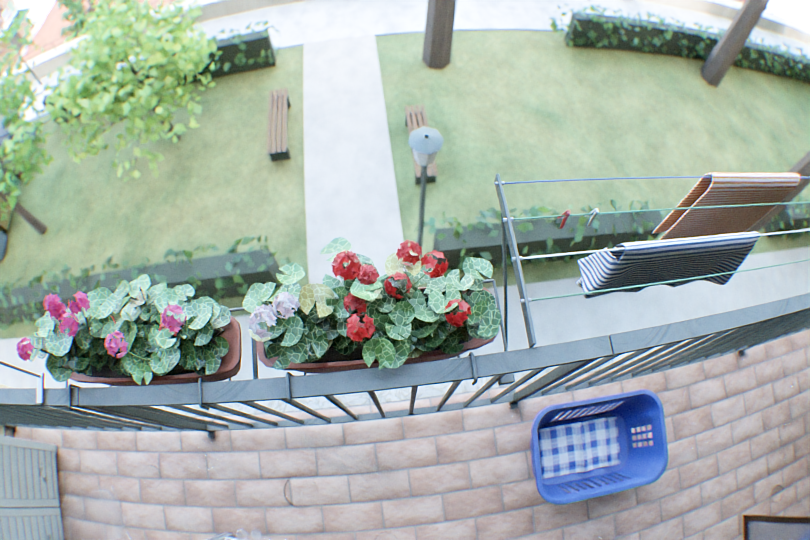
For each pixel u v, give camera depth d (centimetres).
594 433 191.5
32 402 100.7
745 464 180.6
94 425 179.8
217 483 189.0
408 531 181.4
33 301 759.3
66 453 191.5
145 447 194.0
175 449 194.0
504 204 112.6
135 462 191.3
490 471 189.2
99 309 97.3
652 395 170.7
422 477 189.3
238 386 102.6
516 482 187.1
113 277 794.8
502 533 179.5
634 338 103.8
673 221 151.3
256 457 193.1
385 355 98.1
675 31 1011.2
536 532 178.9
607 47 1096.8
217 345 111.2
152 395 101.9
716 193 122.2
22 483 153.5
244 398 101.7
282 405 200.9
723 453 183.9
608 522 177.9
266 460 192.7
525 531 179.3
